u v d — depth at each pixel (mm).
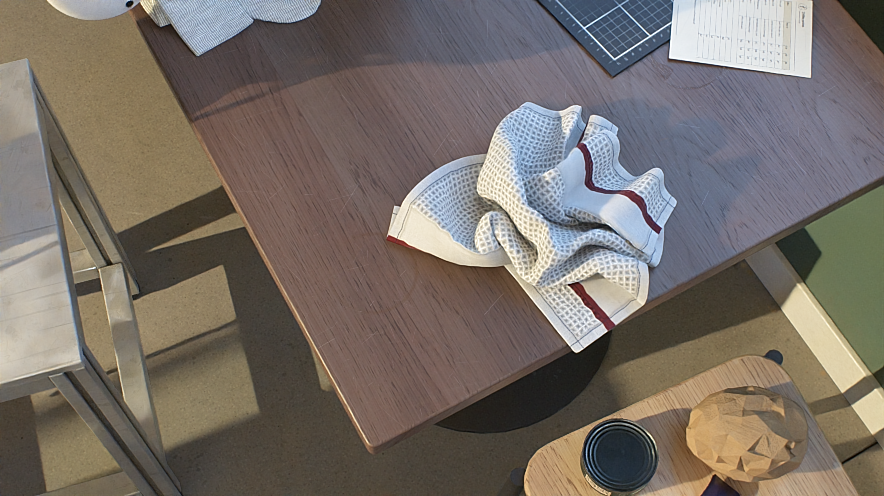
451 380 1157
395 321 1183
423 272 1205
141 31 1328
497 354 1169
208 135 1270
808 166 1261
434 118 1282
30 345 1302
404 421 1140
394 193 1243
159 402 1921
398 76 1304
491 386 1157
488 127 1277
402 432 1136
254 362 1951
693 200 1243
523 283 1198
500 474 1877
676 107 1290
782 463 1356
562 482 1407
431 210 1195
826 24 1338
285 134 1272
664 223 1224
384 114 1283
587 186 1239
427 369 1162
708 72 1310
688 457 1421
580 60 1315
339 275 1203
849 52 1323
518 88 1299
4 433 1897
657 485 1407
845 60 1318
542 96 1295
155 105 2156
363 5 1343
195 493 1859
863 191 1261
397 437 1138
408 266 1208
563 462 1417
